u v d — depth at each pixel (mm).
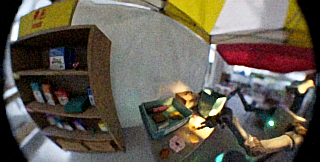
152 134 298
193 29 924
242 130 111
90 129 300
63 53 140
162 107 586
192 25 890
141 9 511
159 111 560
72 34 139
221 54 1892
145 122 431
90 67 202
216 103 380
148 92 876
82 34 178
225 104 697
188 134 337
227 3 357
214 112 433
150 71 812
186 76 1142
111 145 368
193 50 1049
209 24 894
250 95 736
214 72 1865
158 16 627
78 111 206
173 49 864
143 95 855
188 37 936
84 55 327
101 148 318
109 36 477
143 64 741
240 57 1886
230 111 175
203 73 1401
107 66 410
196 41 1034
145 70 766
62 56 140
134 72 745
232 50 1086
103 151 333
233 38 724
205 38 1145
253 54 1173
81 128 262
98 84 276
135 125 913
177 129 387
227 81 2201
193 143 264
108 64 428
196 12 701
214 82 2136
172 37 785
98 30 198
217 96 503
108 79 442
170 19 702
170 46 854
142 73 762
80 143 207
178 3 599
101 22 390
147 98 895
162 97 1007
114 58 575
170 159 182
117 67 627
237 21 469
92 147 271
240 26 495
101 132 345
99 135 311
